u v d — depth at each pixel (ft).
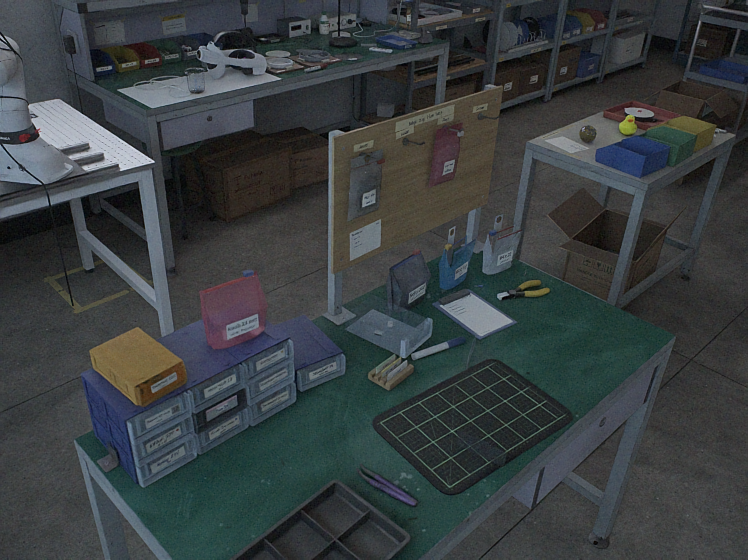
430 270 6.214
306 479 4.163
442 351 5.245
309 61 11.283
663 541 6.872
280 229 11.933
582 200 10.972
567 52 18.202
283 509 3.973
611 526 6.692
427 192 5.707
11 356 8.862
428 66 14.940
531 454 4.399
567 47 18.457
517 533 6.887
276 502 4.013
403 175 5.400
